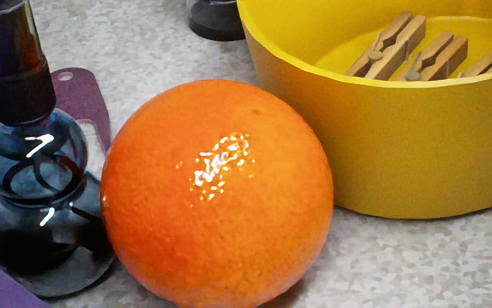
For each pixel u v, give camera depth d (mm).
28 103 359
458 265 404
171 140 353
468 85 369
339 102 382
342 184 415
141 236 356
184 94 368
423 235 417
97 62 517
